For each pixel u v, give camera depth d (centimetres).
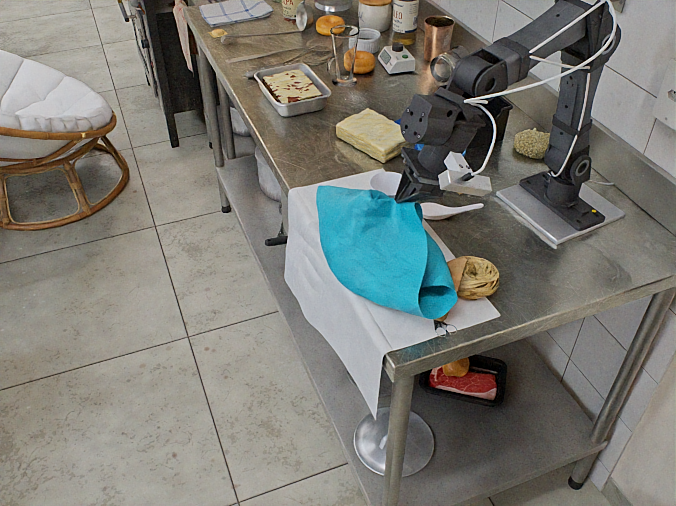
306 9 202.4
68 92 283.5
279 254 224.6
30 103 285.5
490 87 102.7
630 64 133.9
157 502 181.4
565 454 166.1
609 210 136.0
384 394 175.0
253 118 167.1
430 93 176.9
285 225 160.0
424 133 98.6
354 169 149.5
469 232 132.4
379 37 194.1
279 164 151.1
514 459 165.2
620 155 140.2
